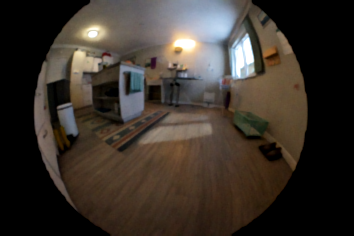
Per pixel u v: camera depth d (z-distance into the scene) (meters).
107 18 0.697
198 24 1.388
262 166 0.294
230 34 1.368
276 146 0.371
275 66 0.365
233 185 0.276
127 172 0.406
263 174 0.221
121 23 1.128
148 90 3.069
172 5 0.761
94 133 0.754
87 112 1.542
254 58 0.789
